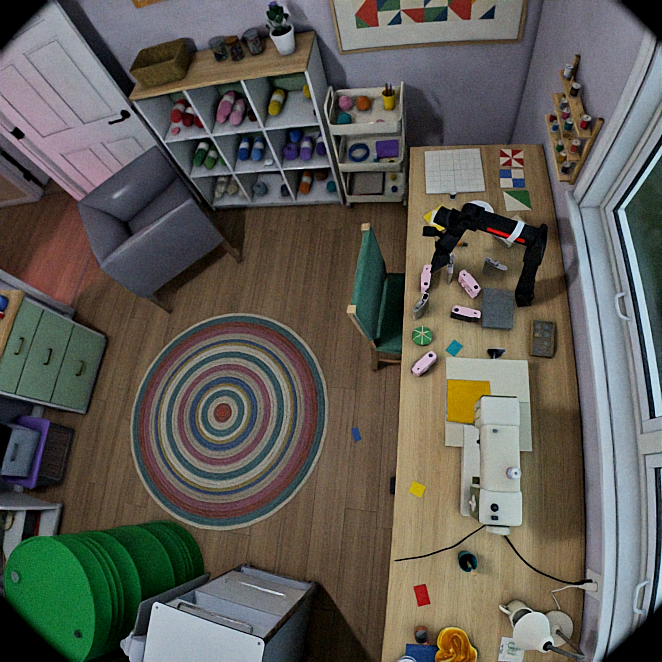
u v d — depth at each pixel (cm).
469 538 125.2
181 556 192.6
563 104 137.6
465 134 248.2
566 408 134.3
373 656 174.3
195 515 218.1
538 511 123.8
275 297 263.4
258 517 211.4
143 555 168.6
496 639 111.3
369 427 218.6
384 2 172.8
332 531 201.6
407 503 133.5
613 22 95.6
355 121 210.9
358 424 220.5
